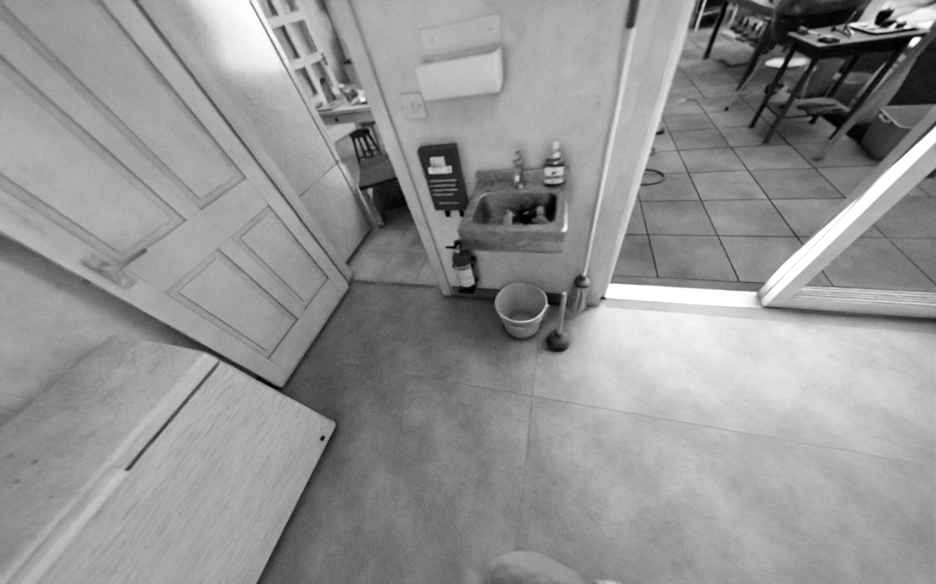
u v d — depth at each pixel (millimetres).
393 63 1004
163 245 1171
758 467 1137
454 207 1371
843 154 2313
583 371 1511
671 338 1547
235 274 1448
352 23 932
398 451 1406
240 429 1028
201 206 1293
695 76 3950
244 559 1078
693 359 1455
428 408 1522
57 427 811
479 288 1894
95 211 995
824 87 2928
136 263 1099
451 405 1511
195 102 1237
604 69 883
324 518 1274
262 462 1119
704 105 3318
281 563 1195
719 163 2521
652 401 1359
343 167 2333
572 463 1251
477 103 1040
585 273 1453
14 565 599
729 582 957
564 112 998
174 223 1207
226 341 1427
